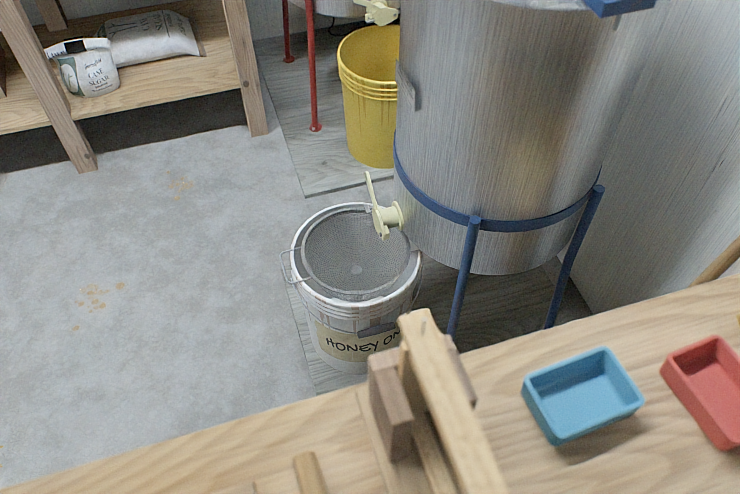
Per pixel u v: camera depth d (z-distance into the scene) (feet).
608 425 2.085
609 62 2.925
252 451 2.038
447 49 3.024
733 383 2.150
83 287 5.981
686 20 3.804
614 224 5.084
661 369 2.171
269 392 5.315
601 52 2.852
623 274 5.136
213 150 7.121
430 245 4.235
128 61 6.694
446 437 1.493
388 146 6.559
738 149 3.662
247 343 5.603
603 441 2.052
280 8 8.169
